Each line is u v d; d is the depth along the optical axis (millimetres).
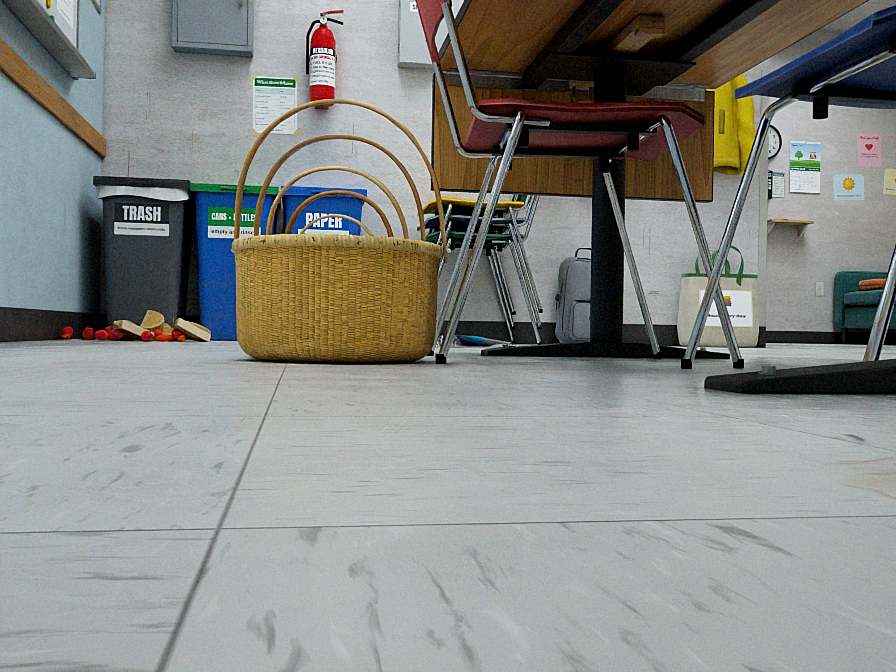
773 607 176
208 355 1642
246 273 1383
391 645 151
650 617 168
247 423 495
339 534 232
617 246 2002
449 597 179
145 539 223
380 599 176
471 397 717
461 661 144
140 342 2771
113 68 3689
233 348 2208
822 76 1278
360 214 3504
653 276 4080
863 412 638
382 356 1362
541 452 396
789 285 7171
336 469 338
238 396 686
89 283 3500
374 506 269
